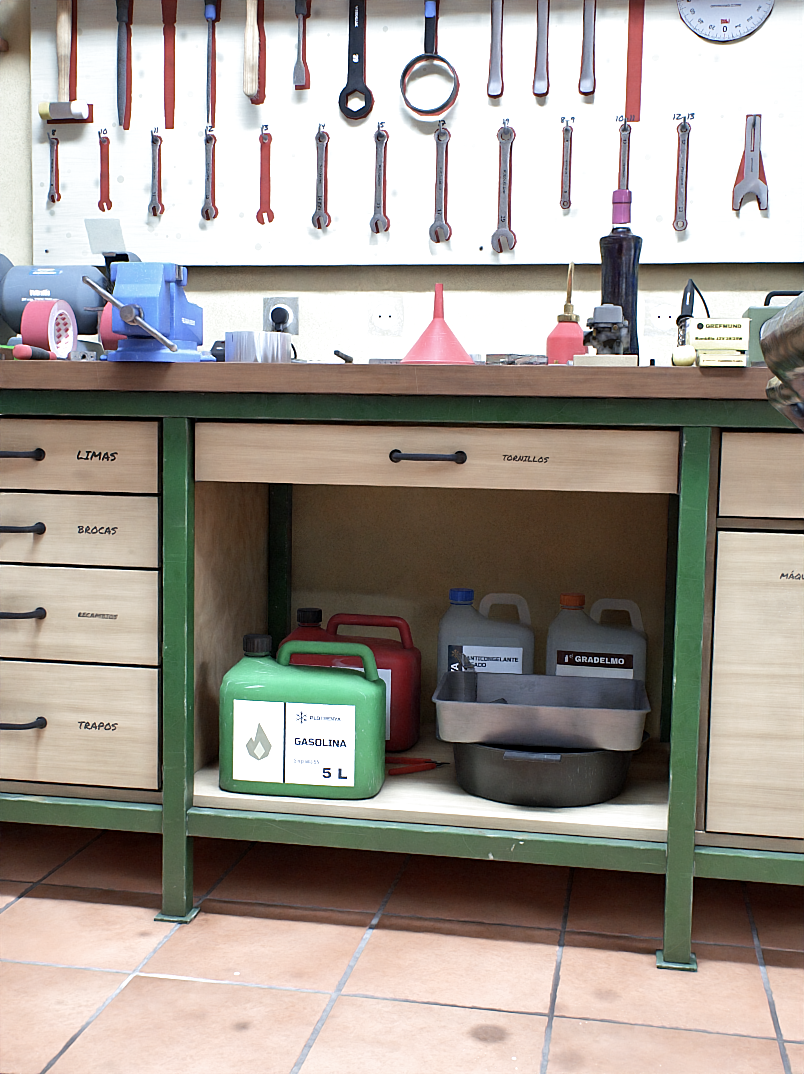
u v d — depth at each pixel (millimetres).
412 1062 1614
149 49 2584
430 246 2513
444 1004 1780
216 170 2580
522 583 2579
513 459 1915
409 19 2483
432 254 2514
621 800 2081
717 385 1800
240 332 1952
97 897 2150
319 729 2043
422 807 2022
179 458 1988
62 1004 1757
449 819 1995
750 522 1879
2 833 2473
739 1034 1709
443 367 1870
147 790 2089
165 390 1952
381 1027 1705
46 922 2041
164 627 2017
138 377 1958
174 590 2008
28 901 2128
